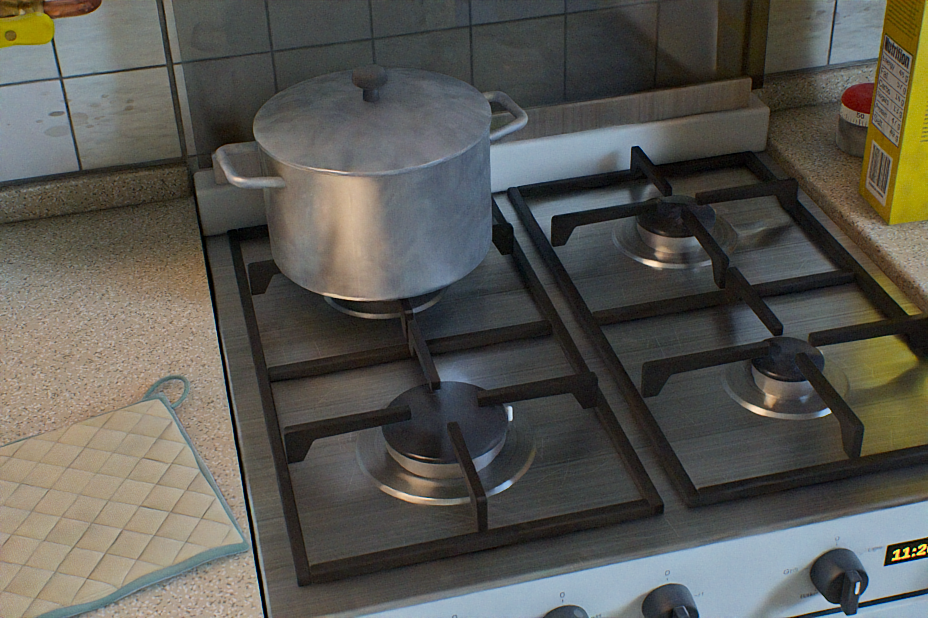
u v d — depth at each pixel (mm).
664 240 1258
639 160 1345
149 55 1287
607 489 994
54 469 998
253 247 1305
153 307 1197
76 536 937
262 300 1225
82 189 1332
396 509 985
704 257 1251
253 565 924
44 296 1220
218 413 1066
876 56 1482
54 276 1248
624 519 963
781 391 1070
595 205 1347
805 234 1285
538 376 1113
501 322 1181
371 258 1112
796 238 1280
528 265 1237
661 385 1063
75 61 1273
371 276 1121
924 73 1183
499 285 1231
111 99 1301
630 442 1038
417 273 1127
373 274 1120
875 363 1111
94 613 893
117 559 917
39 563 917
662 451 1012
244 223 1324
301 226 1118
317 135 1100
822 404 1063
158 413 1051
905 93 1201
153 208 1348
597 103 1358
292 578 931
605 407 1058
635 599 969
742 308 1185
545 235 1302
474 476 950
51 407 1082
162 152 1342
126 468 996
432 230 1112
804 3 1426
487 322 1182
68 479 988
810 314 1173
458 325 1180
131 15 1263
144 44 1280
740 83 1385
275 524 977
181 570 913
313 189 1089
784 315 1173
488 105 1158
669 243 1258
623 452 1013
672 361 1054
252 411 1089
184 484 978
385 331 1176
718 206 1336
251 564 925
